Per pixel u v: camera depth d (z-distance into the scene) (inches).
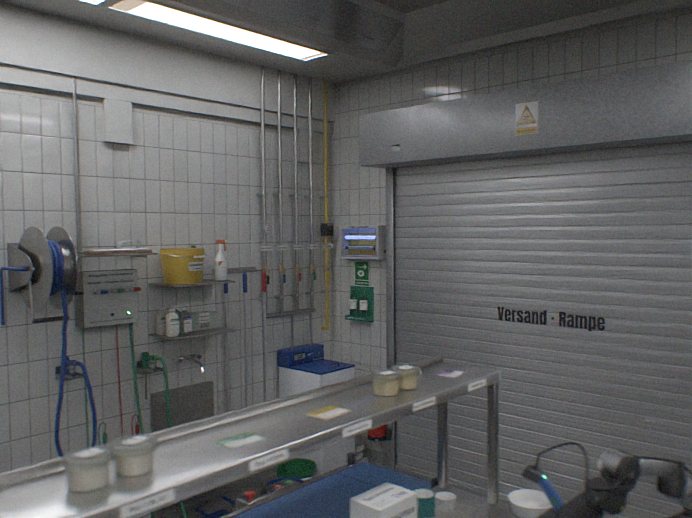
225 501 170.84
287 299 192.38
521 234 159.67
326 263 200.76
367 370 198.07
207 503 169.67
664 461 59.05
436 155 161.13
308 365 187.03
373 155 174.81
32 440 137.52
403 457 187.43
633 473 56.09
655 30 138.95
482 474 169.89
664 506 139.60
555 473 156.34
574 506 57.52
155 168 158.05
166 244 160.89
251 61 175.03
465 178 169.77
